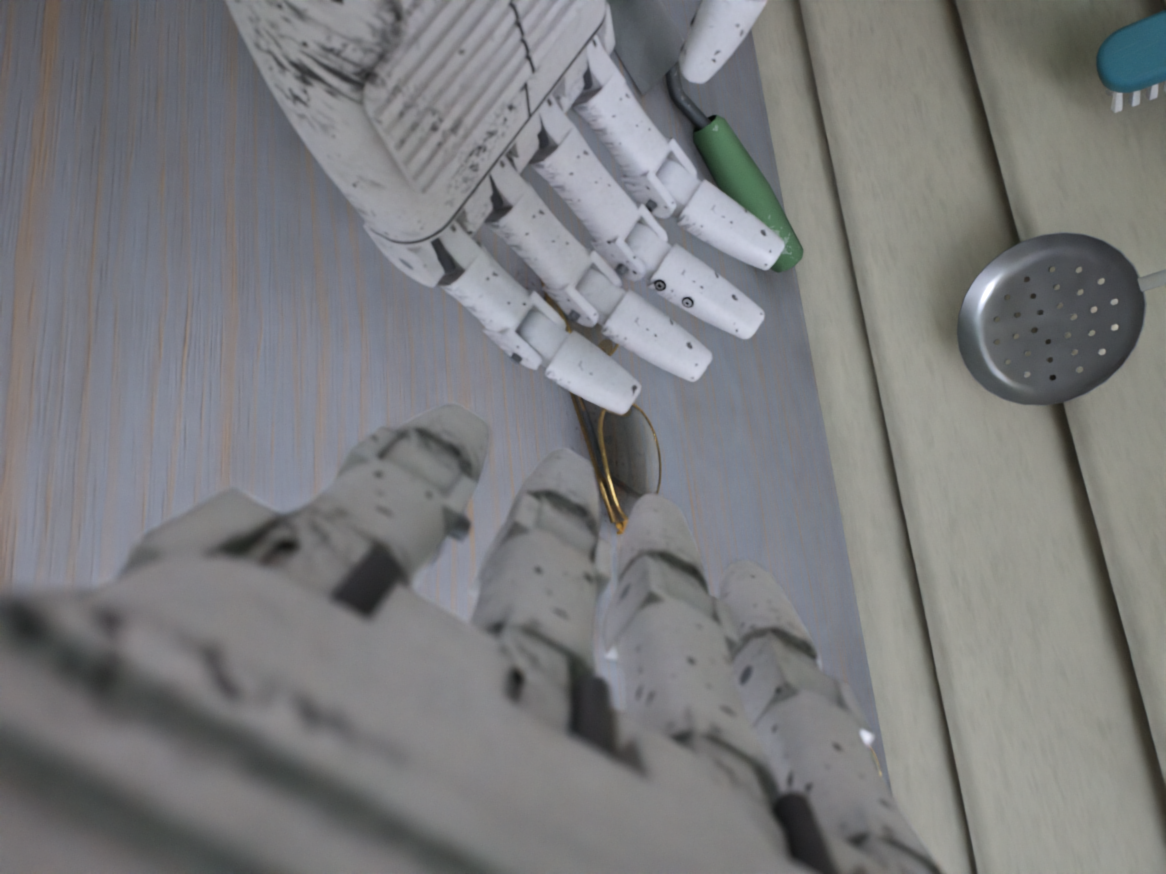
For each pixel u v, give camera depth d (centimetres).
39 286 17.3
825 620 49.8
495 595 7.7
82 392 17.5
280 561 5.6
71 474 16.9
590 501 11.5
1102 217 51.5
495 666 5.1
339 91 12.5
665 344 20.4
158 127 20.5
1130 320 46.1
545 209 19.0
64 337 17.4
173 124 20.8
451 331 27.8
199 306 20.2
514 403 29.7
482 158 16.1
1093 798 47.7
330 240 24.3
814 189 65.4
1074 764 48.5
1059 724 49.3
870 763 8.7
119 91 19.8
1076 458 51.2
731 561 41.1
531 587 7.8
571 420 32.4
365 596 5.3
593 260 20.1
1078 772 48.3
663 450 38.0
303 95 12.7
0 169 17.2
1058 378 49.1
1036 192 53.9
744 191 50.9
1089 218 51.9
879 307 59.5
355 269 24.8
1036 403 48.8
